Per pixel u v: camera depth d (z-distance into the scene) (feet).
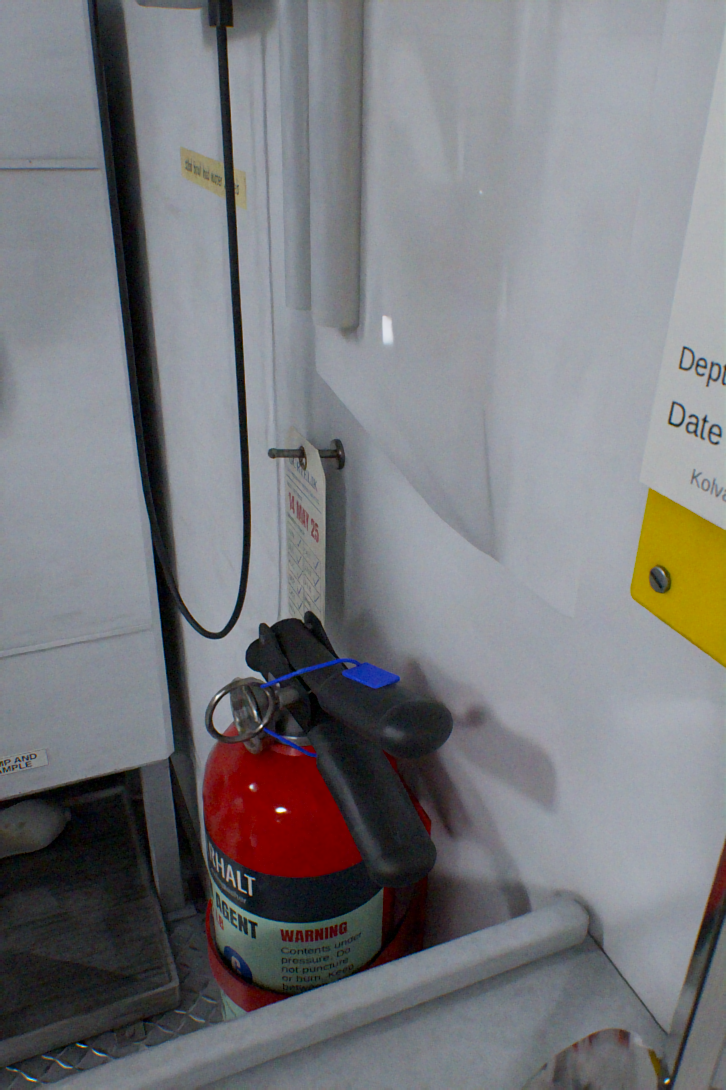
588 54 0.818
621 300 0.849
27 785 3.929
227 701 3.211
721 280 0.572
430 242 0.916
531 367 0.981
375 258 0.917
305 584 1.751
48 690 3.757
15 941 4.377
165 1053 0.899
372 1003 0.965
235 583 2.732
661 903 0.955
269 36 1.629
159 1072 0.885
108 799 5.270
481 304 0.960
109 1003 4.036
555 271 0.921
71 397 3.251
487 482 1.082
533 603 1.097
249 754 1.385
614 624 0.948
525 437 1.022
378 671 1.173
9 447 3.245
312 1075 0.934
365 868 1.400
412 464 1.061
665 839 0.929
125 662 3.842
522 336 0.974
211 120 2.092
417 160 0.876
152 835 4.382
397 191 0.885
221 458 2.615
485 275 0.946
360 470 1.573
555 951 1.064
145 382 3.742
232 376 2.323
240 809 1.347
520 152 0.890
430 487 1.087
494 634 1.207
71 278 3.071
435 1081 0.931
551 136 0.874
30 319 3.079
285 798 1.329
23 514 3.376
